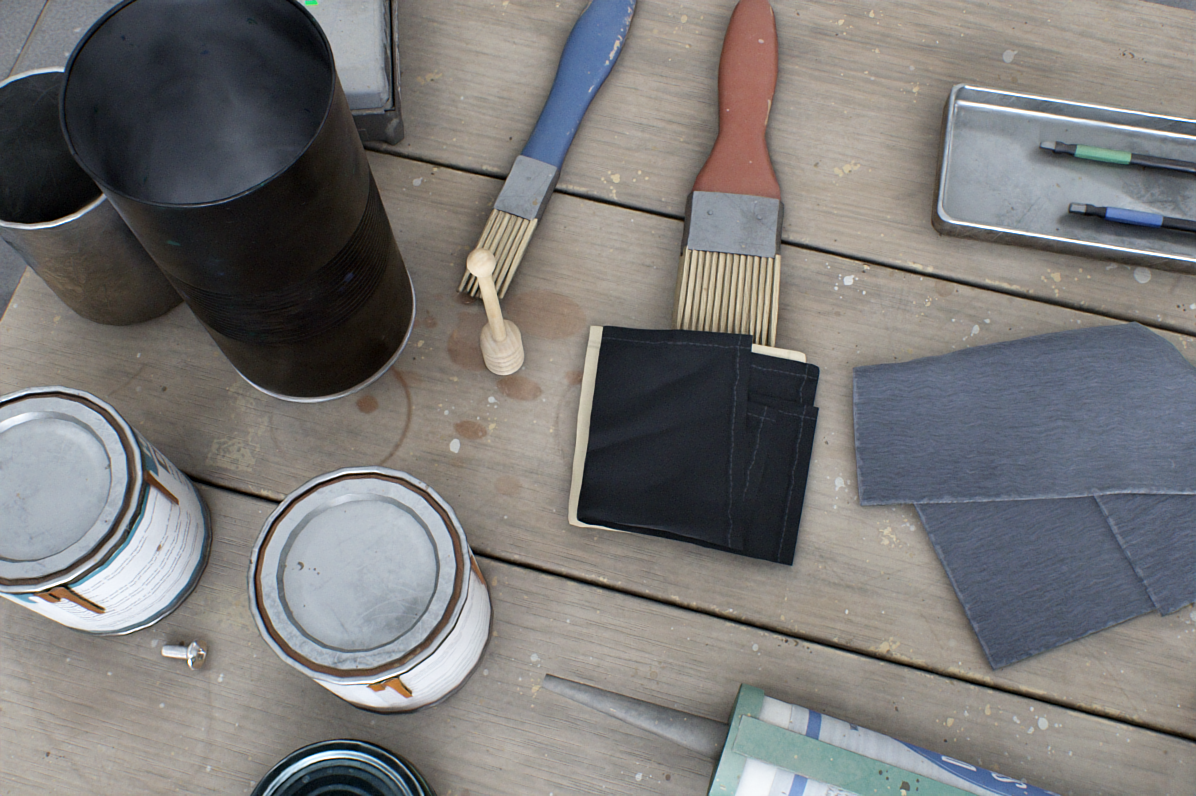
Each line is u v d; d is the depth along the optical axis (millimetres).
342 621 504
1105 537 604
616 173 684
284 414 638
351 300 567
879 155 685
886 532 611
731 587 603
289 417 637
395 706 562
